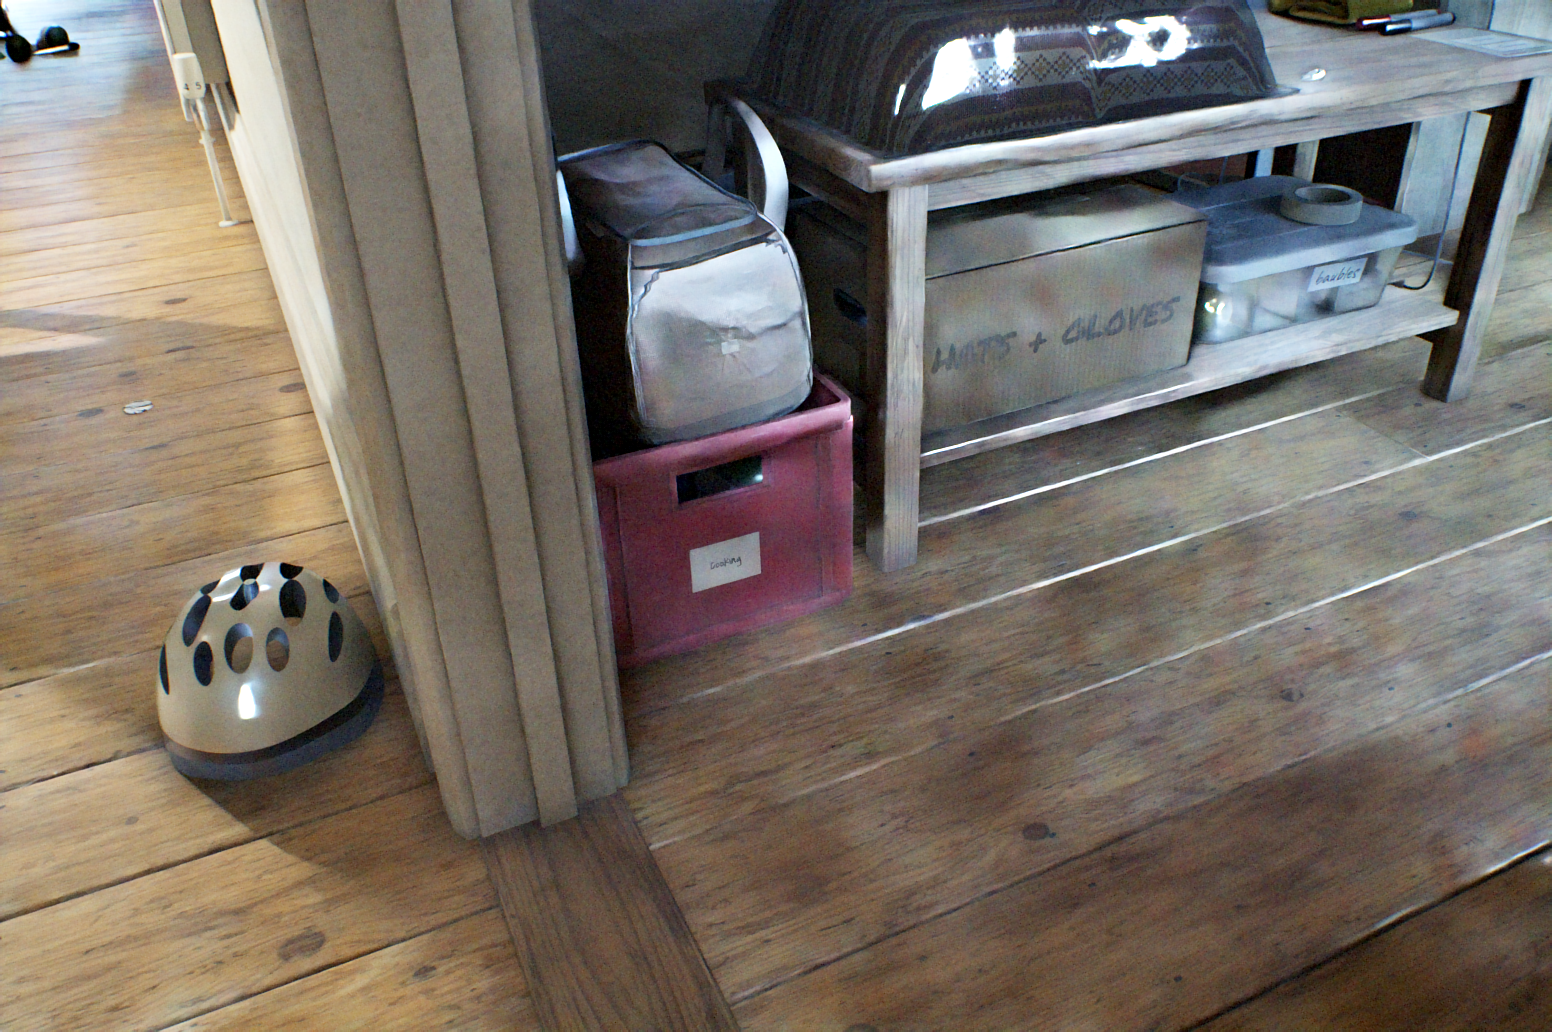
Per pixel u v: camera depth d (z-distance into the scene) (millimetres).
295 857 1040
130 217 2585
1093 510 1484
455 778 1017
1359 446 1602
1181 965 924
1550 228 2299
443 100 758
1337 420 1665
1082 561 1390
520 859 1027
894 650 1261
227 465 1640
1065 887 990
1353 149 1972
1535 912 956
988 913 970
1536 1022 874
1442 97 1445
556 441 911
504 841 1045
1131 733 1144
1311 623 1281
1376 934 952
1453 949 929
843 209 1281
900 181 1146
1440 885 982
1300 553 1393
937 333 1322
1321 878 991
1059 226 1398
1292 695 1184
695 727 1168
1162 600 1323
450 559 916
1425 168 1918
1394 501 1483
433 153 770
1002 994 906
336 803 1094
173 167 2911
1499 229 1579
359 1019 903
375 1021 901
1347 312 1649
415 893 1004
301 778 1123
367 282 799
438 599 927
